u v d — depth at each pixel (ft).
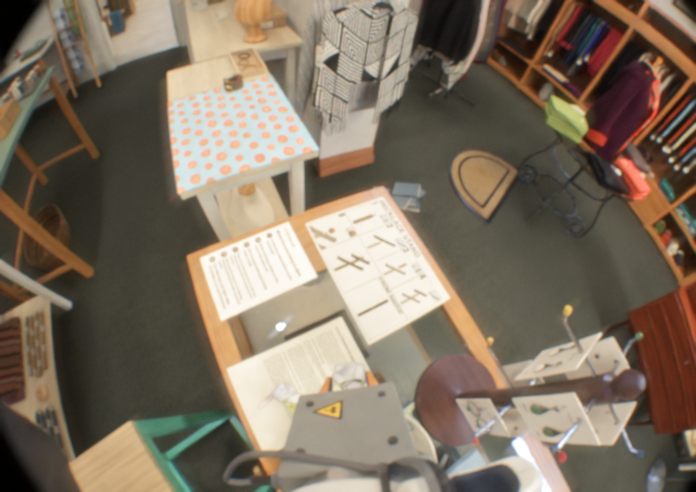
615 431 0.571
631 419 4.512
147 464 1.177
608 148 4.787
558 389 0.792
